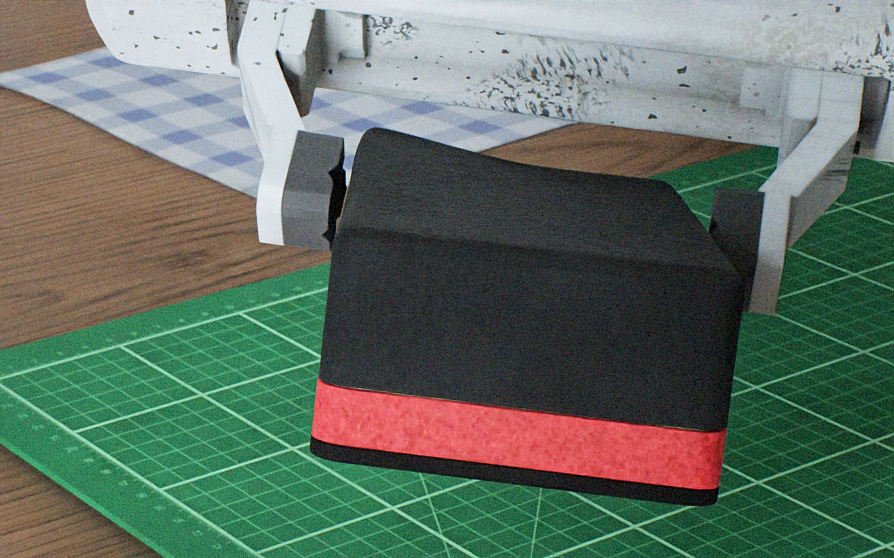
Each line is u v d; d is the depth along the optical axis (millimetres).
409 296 435
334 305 438
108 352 889
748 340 886
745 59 515
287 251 986
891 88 512
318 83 555
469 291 433
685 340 430
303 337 897
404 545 754
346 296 436
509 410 435
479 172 514
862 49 508
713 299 428
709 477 434
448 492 785
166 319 915
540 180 523
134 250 990
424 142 544
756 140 536
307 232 518
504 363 434
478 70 550
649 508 772
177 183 1059
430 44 547
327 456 441
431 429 437
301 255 982
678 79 537
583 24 519
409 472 798
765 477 789
